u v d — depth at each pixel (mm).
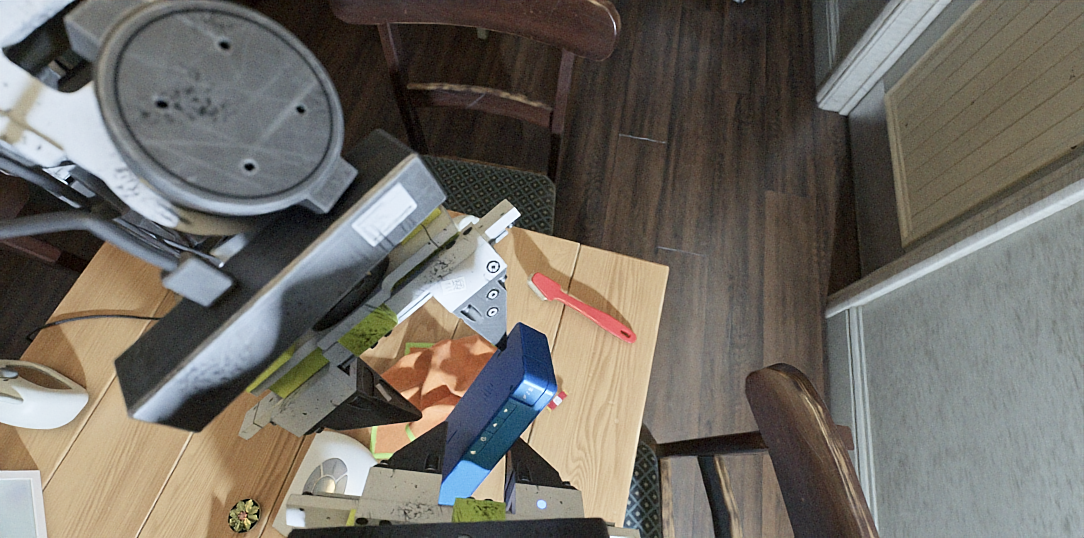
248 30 137
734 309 1502
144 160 123
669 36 1982
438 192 180
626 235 1602
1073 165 835
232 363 156
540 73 1887
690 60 1929
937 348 1067
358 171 169
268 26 141
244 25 137
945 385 1027
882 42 1545
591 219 1624
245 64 137
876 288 1282
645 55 1936
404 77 974
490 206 1068
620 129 1782
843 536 478
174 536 571
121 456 605
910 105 1470
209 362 150
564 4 781
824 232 1619
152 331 158
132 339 666
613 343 675
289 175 146
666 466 913
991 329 945
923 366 1097
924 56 1434
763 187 1689
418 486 263
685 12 2042
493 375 333
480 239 252
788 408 537
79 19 115
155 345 154
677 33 1990
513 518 260
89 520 576
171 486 592
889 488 1127
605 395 646
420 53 1919
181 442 613
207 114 131
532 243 737
